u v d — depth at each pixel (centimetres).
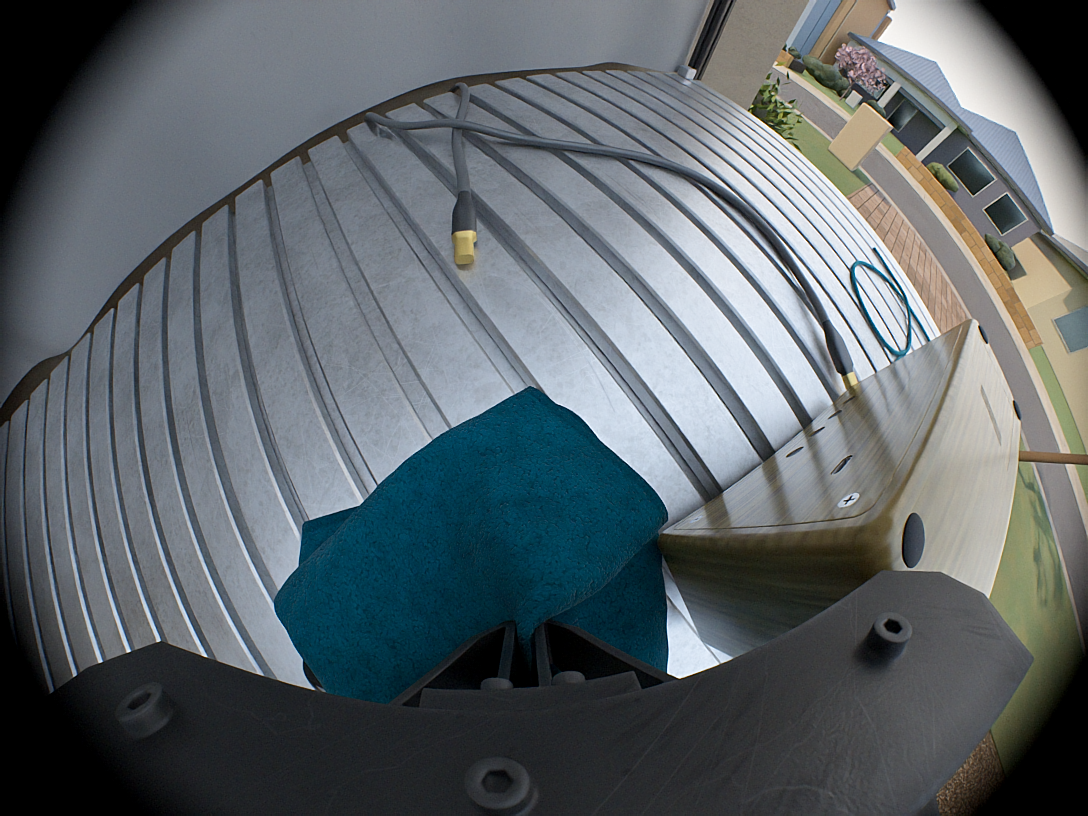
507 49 20.7
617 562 9.3
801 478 7.7
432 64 19.6
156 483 9.7
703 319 16.0
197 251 14.5
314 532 10.8
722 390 15.8
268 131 14.3
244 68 9.1
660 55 26.6
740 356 15.7
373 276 14.6
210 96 8.8
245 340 14.0
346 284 14.4
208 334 12.5
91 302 10.3
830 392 16.7
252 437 11.7
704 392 14.9
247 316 13.2
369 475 13.3
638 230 17.2
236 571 9.7
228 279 13.7
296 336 13.9
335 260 14.7
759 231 19.2
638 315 15.5
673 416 14.4
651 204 18.1
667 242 17.7
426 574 9.5
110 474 8.8
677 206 19.2
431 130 18.7
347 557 8.2
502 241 17.3
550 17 18.0
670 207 18.3
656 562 11.4
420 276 14.8
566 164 18.4
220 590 9.5
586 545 9.0
